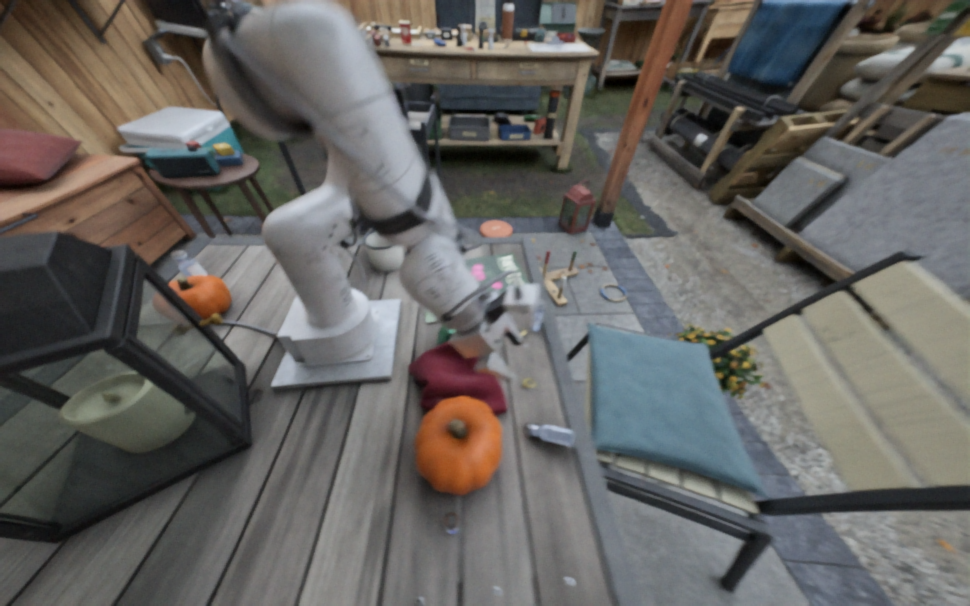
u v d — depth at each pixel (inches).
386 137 11.81
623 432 31.34
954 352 24.36
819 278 79.40
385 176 12.19
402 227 12.93
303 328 22.72
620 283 76.55
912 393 24.96
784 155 90.57
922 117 73.65
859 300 74.47
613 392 33.88
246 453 20.38
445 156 126.99
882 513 46.84
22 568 17.60
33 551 17.96
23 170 59.31
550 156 130.24
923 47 75.05
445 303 15.43
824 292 32.09
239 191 100.27
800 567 42.09
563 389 23.75
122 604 16.48
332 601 16.05
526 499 18.80
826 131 85.57
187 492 19.28
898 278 28.30
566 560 17.10
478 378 22.79
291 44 10.20
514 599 16.12
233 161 71.84
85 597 16.73
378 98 11.46
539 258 80.68
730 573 37.41
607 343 38.89
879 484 24.58
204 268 32.08
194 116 100.22
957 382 23.73
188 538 17.79
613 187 86.21
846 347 28.93
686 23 202.72
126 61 101.12
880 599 41.27
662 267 81.31
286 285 30.76
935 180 65.54
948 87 77.38
